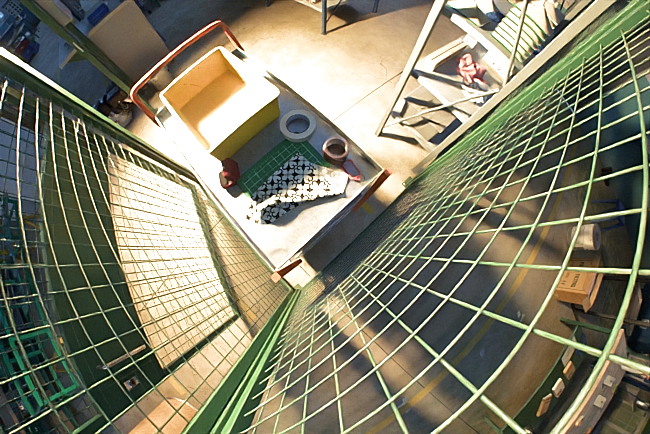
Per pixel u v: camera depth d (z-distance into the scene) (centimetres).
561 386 104.8
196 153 67.5
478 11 43.9
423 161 134.8
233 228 136.8
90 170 51.7
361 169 67.1
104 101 119.1
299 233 65.2
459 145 84.2
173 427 101.6
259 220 64.8
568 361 110.8
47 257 28.6
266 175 66.5
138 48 119.9
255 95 69.2
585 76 117.3
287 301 107.9
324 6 132.8
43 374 110.1
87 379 26.7
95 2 74.1
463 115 85.5
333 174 66.7
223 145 58.7
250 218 65.4
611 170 143.1
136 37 108.8
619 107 95.0
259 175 66.5
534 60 36.2
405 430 9.5
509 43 43.3
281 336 60.9
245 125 58.9
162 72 141.0
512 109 47.7
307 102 66.8
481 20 45.7
